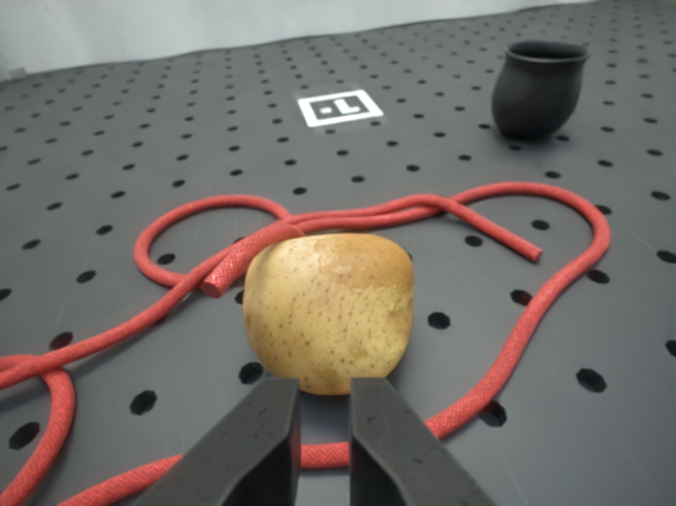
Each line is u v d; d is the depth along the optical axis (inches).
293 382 3.47
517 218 10.15
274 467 2.70
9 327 8.30
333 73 21.26
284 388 3.37
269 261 6.20
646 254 8.81
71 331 8.10
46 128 17.45
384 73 20.68
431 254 9.26
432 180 11.89
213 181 12.70
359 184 11.98
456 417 5.89
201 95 19.73
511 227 9.87
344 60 23.19
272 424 2.90
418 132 14.65
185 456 2.56
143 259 9.29
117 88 21.62
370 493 2.68
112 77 23.49
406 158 13.10
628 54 20.59
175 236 10.47
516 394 6.44
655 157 12.12
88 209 11.83
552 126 12.61
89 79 23.46
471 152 13.14
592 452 5.68
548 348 7.08
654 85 16.88
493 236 9.44
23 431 6.63
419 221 10.31
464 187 11.47
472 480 2.39
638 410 6.11
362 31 30.86
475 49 23.27
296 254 6.14
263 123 16.30
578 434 5.89
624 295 7.93
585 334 7.26
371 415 3.02
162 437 6.25
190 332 7.88
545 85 11.71
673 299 7.77
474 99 16.93
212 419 6.43
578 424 6.00
